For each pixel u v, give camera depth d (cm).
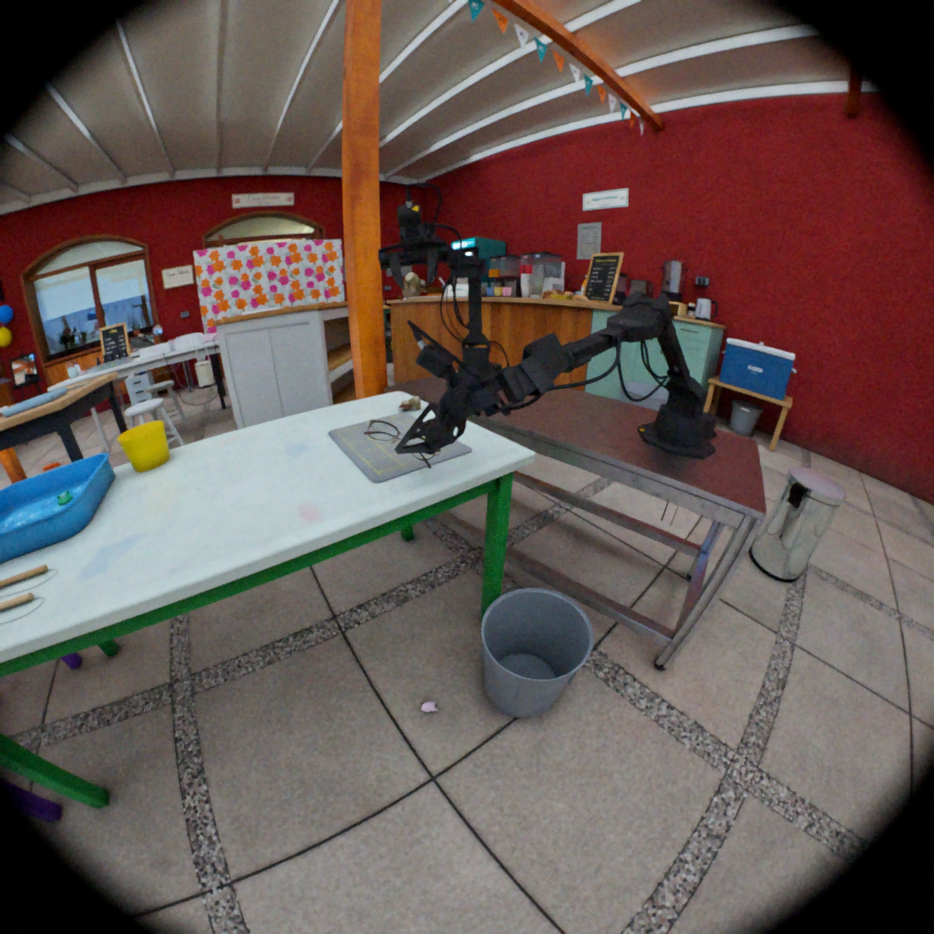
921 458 125.4
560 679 54.4
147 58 88.2
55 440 247.1
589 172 288.2
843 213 125.2
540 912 29.1
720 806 39.7
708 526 130.2
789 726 49.8
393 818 46.1
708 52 100.8
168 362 185.8
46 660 23.6
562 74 176.3
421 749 60.6
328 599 100.9
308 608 96.8
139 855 25.8
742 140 158.9
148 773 41.8
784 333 202.3
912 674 44.1
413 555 121.7
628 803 45.8
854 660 57.8
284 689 70.9
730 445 74.7
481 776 55.0
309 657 80.9
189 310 385.2
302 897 29.3
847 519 122.0
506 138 324.1
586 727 63.6
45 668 52.8
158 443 60.7
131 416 166.5
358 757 57.7
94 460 54.3
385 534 56.6
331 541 45.4
